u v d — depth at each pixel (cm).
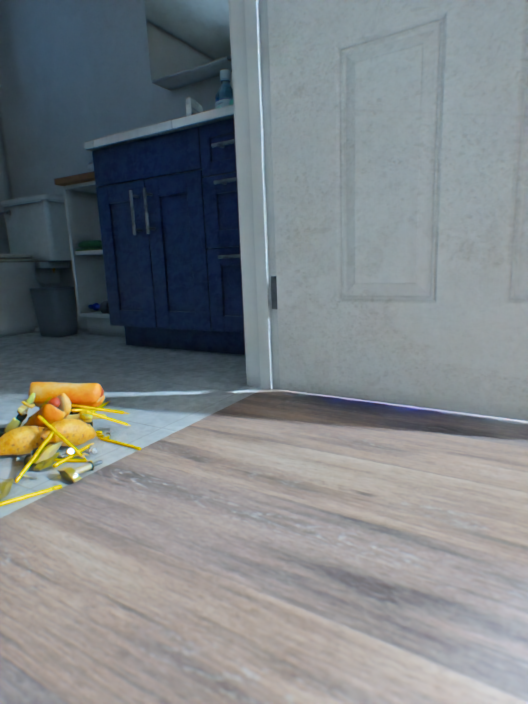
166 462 83.5
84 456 86.7
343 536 59.2
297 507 66.5
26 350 207.5
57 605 49.4
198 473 78.6
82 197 243.1
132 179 181.2
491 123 87.6
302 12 102.4
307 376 117.9
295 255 113.6
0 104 298.4
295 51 104.7
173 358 176.5
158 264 182.0
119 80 243.9
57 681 40.5
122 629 45.7
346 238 106.8
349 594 49.1
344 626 44.9
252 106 115.9
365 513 64.3
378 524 61.6
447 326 98.0
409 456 82.0
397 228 99.9
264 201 119.1
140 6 228.7
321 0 99.9
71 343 222.1
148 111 237.6
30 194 299.3
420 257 98.7
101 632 45.5
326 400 116.2
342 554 55.7
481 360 95.7
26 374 159.4
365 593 49.2
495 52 85.5
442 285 97.1
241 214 124.5
